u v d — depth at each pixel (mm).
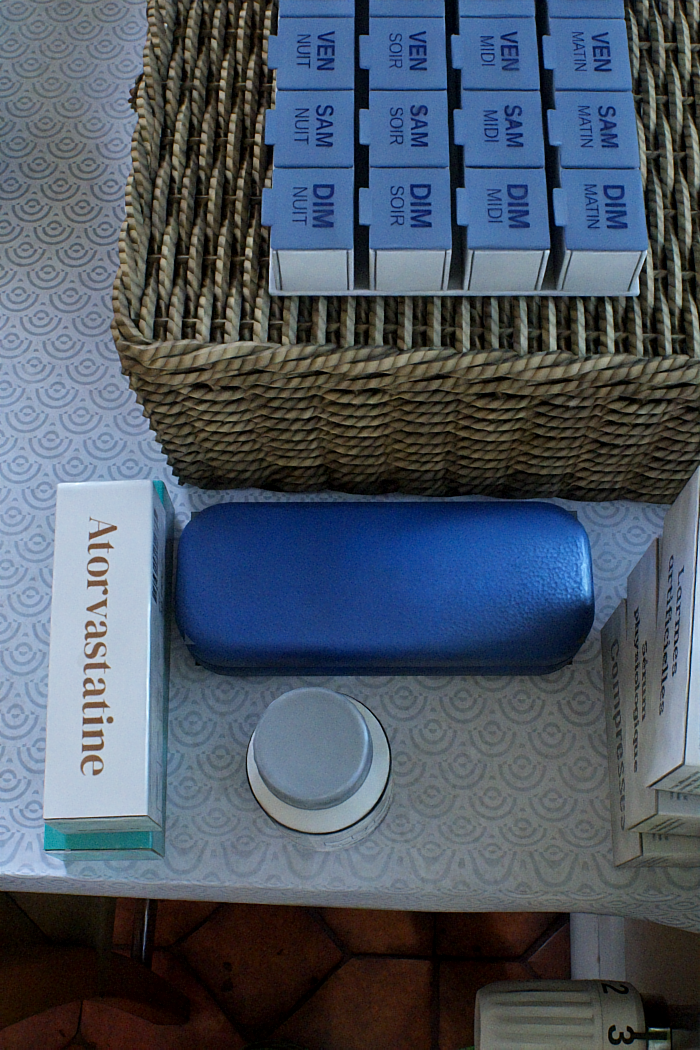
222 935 1212
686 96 462
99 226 588
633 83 464
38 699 510
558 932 1212
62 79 618
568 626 479
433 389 434
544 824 491
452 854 487
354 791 416
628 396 435
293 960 1204
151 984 975
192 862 486
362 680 512
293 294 426
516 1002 578
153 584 464
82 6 635
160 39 467
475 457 490
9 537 534
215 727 505
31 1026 1183
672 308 430
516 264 408
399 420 468
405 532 492
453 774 498
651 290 431
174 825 492
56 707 441
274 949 1207
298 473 514
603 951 1067
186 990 1194
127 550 462
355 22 465
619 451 480
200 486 533
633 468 498
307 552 490
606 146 413
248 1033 1183
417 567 487
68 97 614
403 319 426
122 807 429
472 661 485
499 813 492
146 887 491
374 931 1213
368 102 452
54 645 449
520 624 479
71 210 591
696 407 439
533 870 484
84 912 790
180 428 478
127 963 876
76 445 549
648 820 417
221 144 455
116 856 473
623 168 429
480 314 431
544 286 425
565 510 499
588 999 579
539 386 431
